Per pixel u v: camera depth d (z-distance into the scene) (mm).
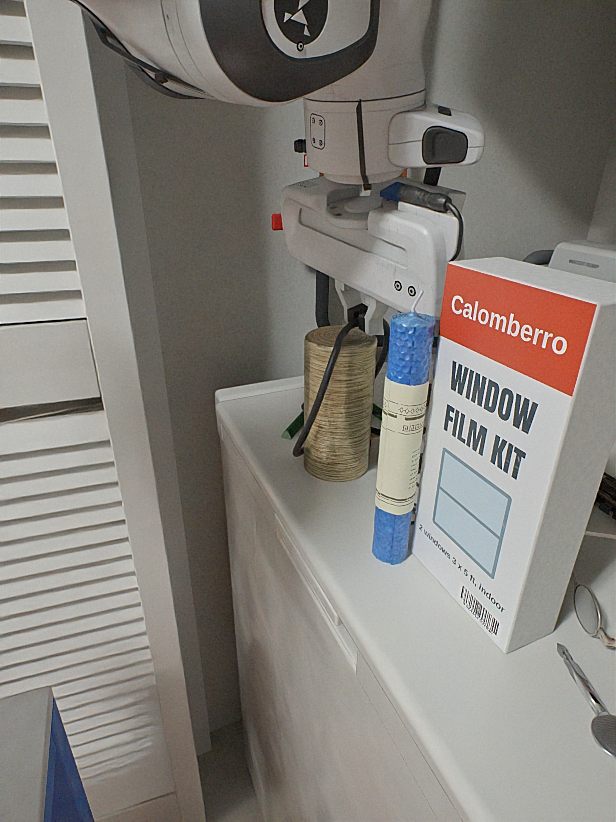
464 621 370
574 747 293
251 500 643
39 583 680
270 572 618
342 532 455
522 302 277
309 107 362
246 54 272
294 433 605
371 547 438
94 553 686
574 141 922
